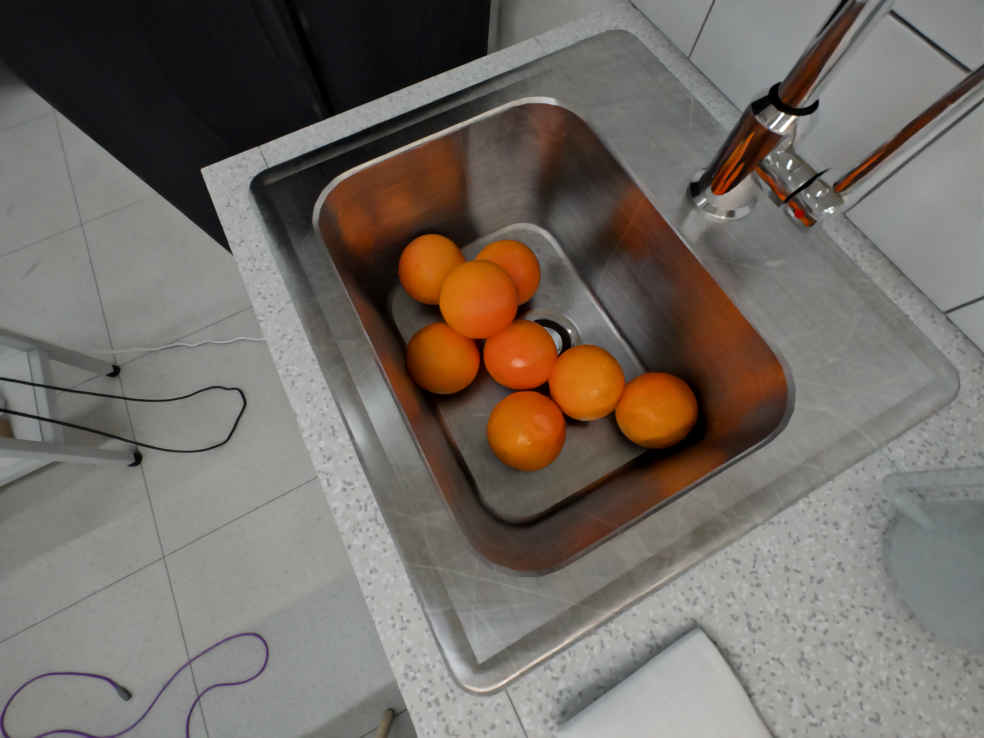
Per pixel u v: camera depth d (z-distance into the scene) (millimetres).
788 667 220
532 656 221
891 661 220
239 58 446
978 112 226
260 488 1085
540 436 342
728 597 231
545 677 221
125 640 978
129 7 365
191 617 991
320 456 261
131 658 966
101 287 1293
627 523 245
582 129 356
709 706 202
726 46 332
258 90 481
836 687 217
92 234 1359
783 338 279
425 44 521
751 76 325
